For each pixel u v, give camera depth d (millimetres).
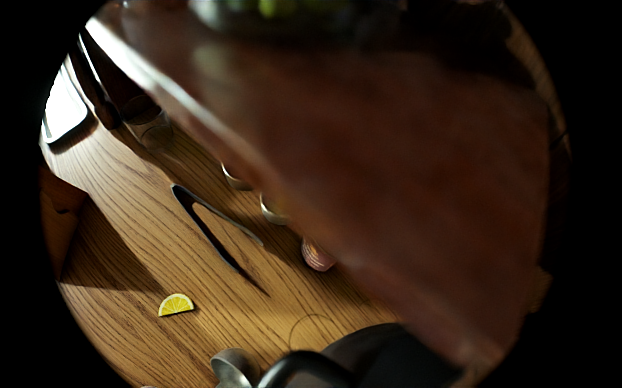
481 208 76
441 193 77
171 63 91
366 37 127
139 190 409
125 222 375
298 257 393
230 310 336
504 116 110
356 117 90
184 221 394
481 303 59
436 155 86
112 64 382
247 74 94
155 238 371
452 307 58
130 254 351
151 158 447
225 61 96
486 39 144
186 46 99
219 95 85
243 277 364
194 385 277
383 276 63
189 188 427
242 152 75
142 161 440
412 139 88
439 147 89
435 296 59
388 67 113
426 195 75
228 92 86
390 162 80
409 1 162
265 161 73
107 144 447
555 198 167
